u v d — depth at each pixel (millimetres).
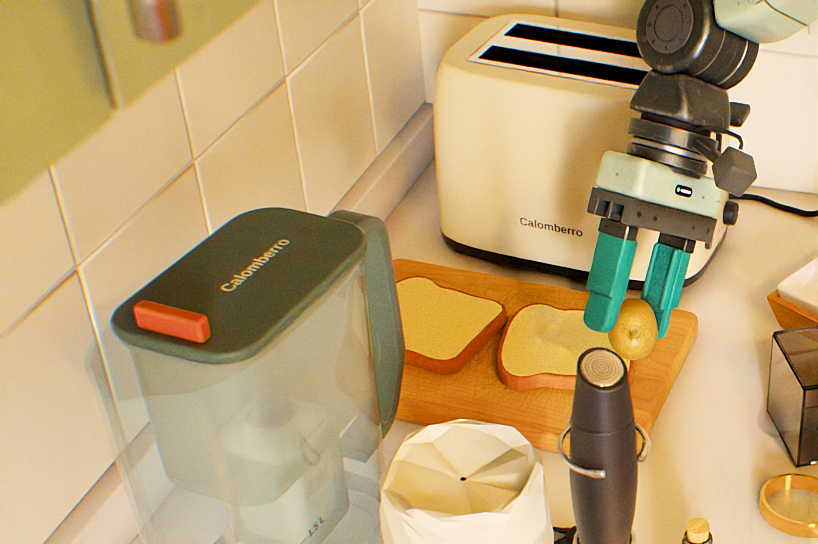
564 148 1195
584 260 1253
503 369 1104
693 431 1103
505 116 1195
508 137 1205
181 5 423
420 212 1365
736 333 1219
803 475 1045
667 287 1061
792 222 1385
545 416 1078
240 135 1073
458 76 1197
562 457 722
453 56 1218
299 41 1149
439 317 1159
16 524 862
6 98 349
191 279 804
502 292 1219
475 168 1234
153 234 971
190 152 1004
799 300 1184
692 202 1040
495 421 1070
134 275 954
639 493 1039
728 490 1047
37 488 878
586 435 711
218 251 831
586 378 699
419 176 1421
